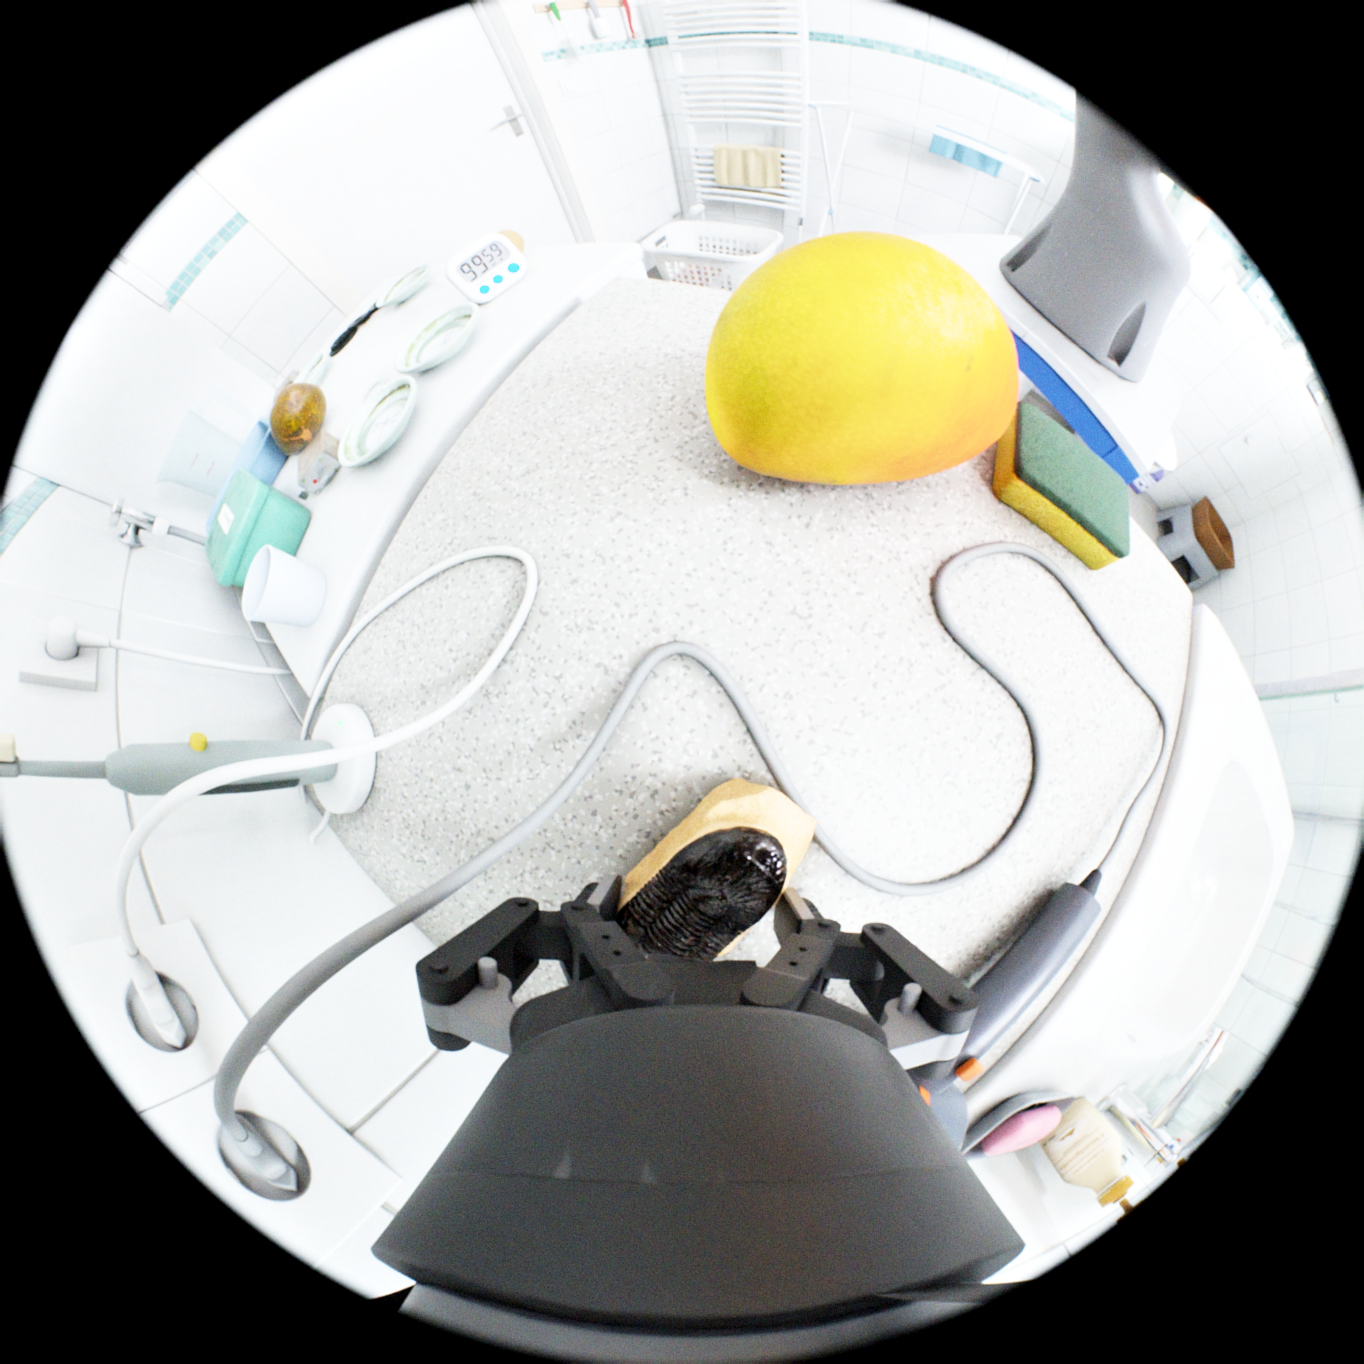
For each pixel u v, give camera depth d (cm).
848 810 16.2
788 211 90.0
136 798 6.5
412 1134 5.9
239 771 6.6
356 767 18.1
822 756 16.6
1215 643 11.1
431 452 23.5
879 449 11.5
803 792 16.5
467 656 19.4
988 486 16.5
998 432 10.6
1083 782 14.1
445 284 28.0
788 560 17.7
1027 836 14.5
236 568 18.7
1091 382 17.6
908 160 40.0
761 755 17.0
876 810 16.0
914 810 15.7
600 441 19.8
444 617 19.9
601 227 89.1
